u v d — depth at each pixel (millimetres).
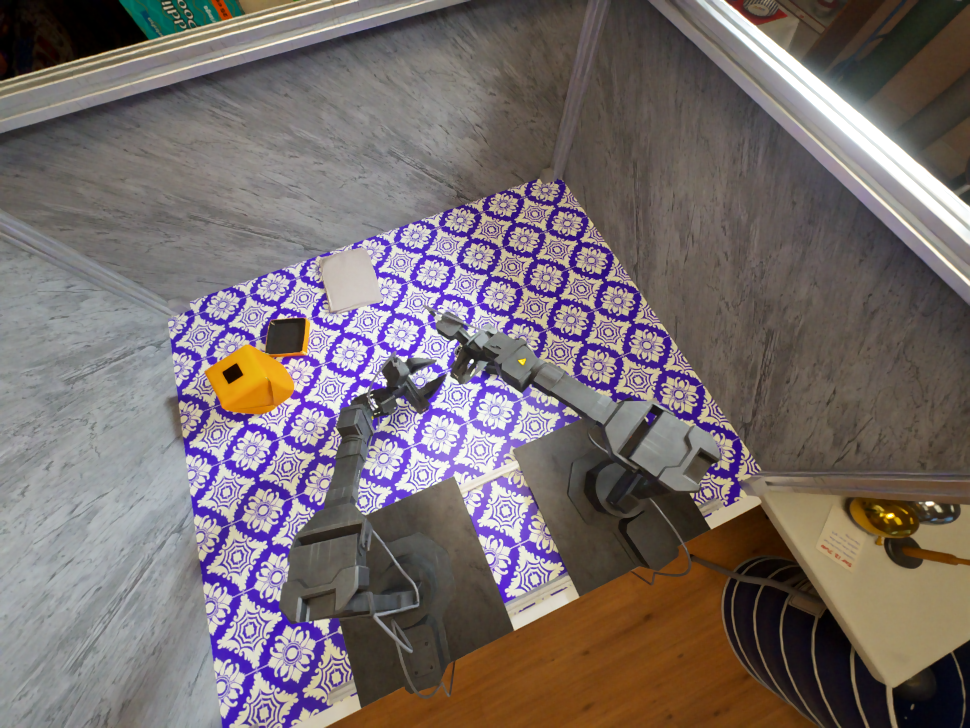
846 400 575
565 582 726
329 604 364
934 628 775
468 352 645
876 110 2350
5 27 1467
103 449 666
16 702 435
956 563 733
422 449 844
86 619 537
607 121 838
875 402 536
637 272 955
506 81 794
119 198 688
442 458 836
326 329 961
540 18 704
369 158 829
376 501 806
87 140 589
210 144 669
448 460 834
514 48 736
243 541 783
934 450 490
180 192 725
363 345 942
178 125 622
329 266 1011
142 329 879
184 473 827
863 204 459
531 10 684
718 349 792
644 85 702
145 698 569
